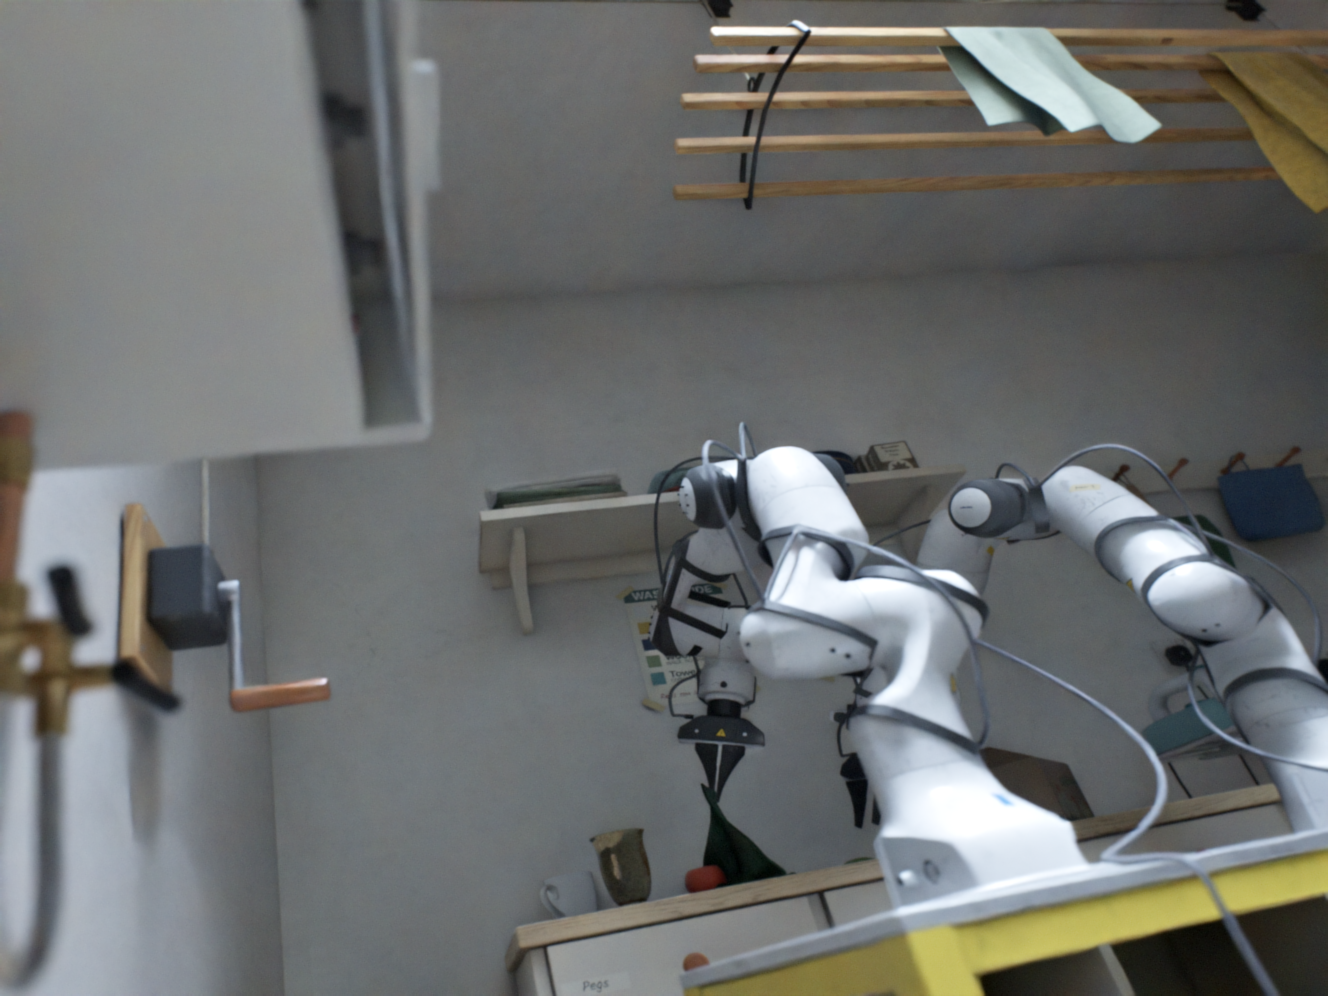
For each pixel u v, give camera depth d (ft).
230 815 4.602
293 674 6.448
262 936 4.964
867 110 7.642
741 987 2.935
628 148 7.526
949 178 6.447
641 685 6.701
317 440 2.276
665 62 6.907
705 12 6.618
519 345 8.423
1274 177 6.994
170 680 3.490
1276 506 7.781
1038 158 8.483
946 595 3.284
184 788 3.791
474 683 6.563
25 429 1.970
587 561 7.144
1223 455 8.648
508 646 6.751
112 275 1.720
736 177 8.002
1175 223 9.664
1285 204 9.731
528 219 7.978
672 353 8.580
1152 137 6.591
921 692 3.310
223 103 1.467
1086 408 8.791
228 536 5.642
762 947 4.418
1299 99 5.809
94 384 1.960
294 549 6.995
